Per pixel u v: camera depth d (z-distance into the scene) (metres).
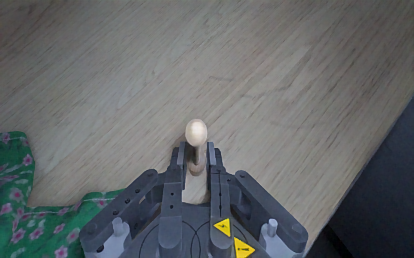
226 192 0.115
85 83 0.219
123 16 0.244
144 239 0.095
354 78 0.228
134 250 0.090
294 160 0.202
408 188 0.497
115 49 0.231
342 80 0.227
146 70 0.225
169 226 0.091
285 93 0.222
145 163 0.198
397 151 0.470
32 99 0.213
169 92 0.219
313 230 0.185
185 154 0.162
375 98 0.222
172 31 0.240
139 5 0.249
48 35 0.234
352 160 0.203
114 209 0.109
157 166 0.197
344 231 0.856
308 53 0.236
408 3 0.260
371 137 0.210
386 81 0.228
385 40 0.243
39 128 0.205
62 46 0.231
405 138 0.439
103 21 0.241
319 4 0.256
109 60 0.227
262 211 0.114
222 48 0.235
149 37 0.237
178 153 0.162
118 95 0.216
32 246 0.151
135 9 0.247
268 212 0.110
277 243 0.102
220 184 0.121
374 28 0.248
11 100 0.212
